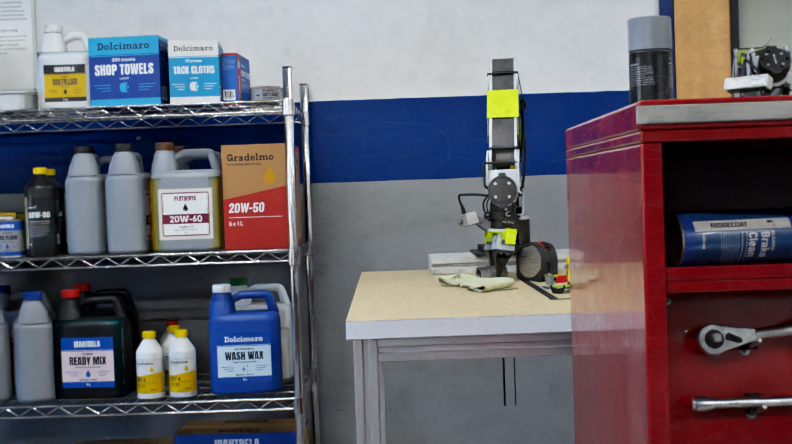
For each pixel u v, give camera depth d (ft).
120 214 8.900
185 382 8.955
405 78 10.242
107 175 8.945
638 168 3.385
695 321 3.716
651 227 3.349
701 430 3.668
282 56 10.244
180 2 10.237
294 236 8.735
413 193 10.271
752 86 6.664
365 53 10.238
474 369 10.313
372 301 6.193
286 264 10.298
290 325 9.733
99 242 8.971
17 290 10.323
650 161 3.343
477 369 10.313
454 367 10.314
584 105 10.237
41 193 8.915
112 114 9.444
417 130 10.254
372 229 10.283
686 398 3.682
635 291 3.494
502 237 7.172
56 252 9.007
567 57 10.226
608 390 4.039
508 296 6.206
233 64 9.088
